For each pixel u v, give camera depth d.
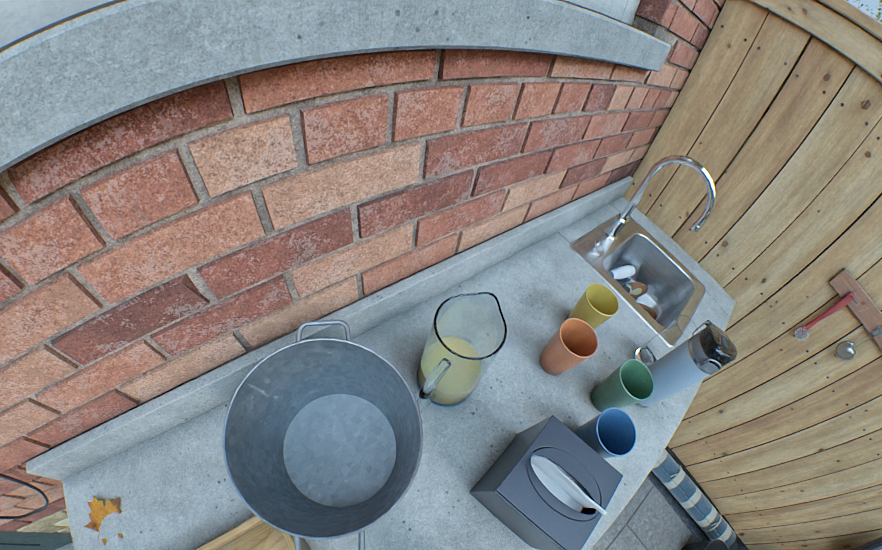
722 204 0.814
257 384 0.393
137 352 0.329
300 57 0.208
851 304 0.491
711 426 1.077
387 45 0.241
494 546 0.411
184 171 0.238
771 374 0.794
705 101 0.724
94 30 0.104
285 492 0.382
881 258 0.393
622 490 0.473
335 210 0.402
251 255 0.359
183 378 0.423
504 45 0.307
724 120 0.699
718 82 0.661
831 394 0.584
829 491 0.570
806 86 0.444
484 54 0.338
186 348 0.389
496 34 0.290
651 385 0.495
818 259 0.574
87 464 0.348
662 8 0.444
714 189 0.594
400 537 0.410
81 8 0.121
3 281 0.155
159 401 0.398
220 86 0.208
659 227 1.060
